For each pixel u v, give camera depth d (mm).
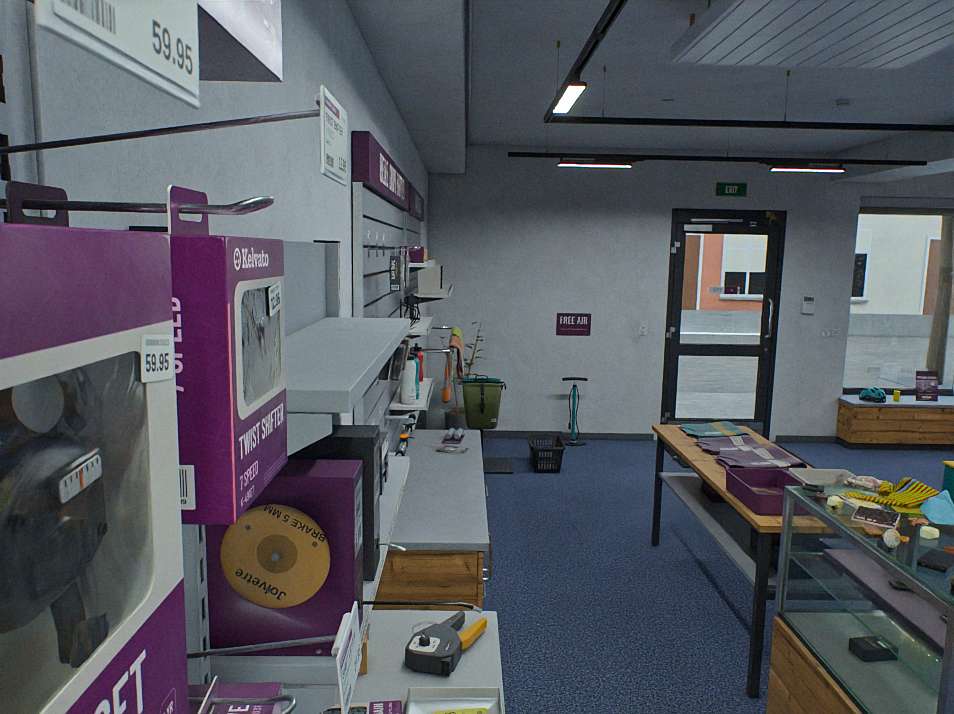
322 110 335
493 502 5415
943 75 3980
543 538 4749
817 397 7292
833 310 7166
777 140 6291
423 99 3560
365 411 2508
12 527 186
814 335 7199
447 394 4291
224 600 930
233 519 343
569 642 3484
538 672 3230
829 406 7308
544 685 3133
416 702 1529
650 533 4868
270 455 406
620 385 7238
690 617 3747
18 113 602
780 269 7099
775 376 7253
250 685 494
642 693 3089
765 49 2735
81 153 701
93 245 208
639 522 5065
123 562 279
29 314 178
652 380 7236
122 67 141
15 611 191
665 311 7137
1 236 167
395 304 3524
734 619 3735
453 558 2522
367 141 2312
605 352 7186
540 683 3147
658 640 3517
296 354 1142
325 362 1066
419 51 2705
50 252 187
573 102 3162
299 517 926
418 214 4709
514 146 6882
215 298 327
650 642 3497
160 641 260
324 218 1905
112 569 279
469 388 6047
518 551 4535
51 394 256
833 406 7309
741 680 3198
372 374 1069
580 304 7112
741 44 2683
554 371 7205
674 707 2998
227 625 935
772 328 7194
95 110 727
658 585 4103
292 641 436
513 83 4358
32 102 615
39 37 630
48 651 257
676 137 6232
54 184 656
